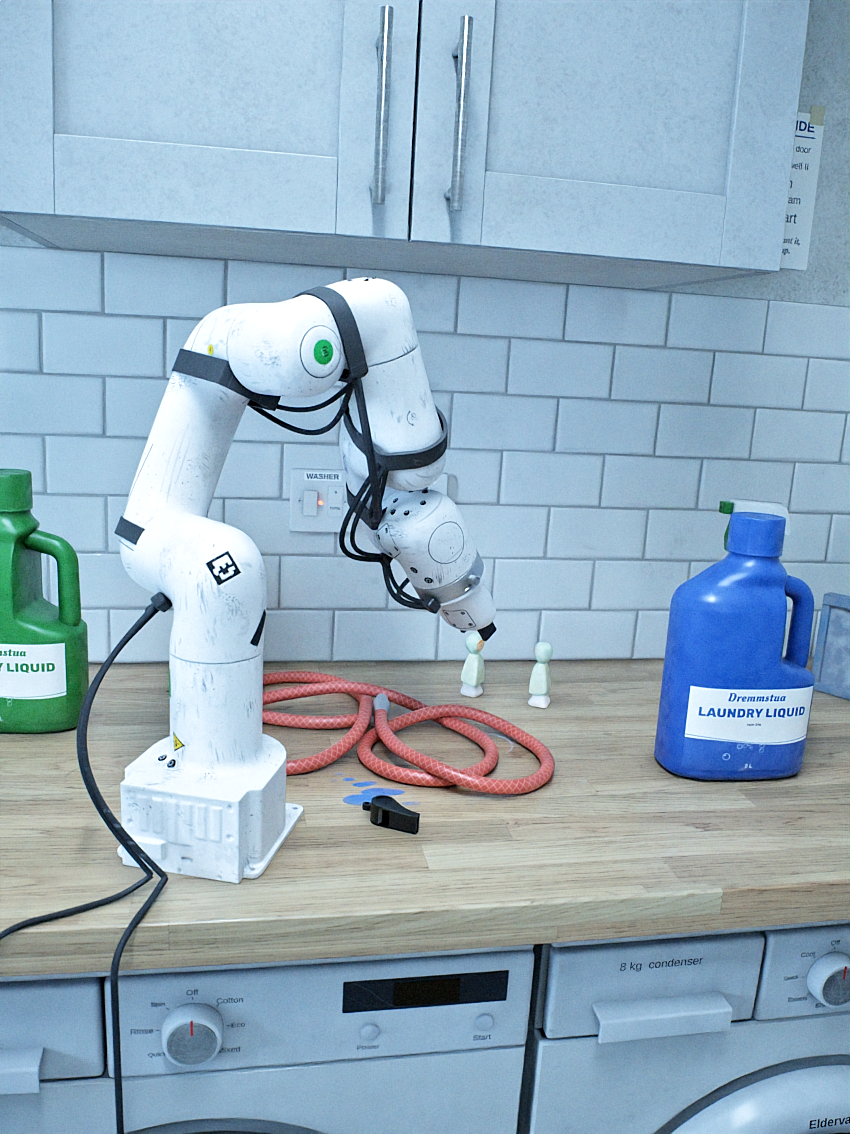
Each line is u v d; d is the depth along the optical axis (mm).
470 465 1302
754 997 898
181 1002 784
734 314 1322
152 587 814
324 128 875
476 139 894
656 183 944
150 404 1205
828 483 1411
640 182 940
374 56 861
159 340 1189
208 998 788
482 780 935
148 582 813
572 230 931
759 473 1386
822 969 889
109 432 1203
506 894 773
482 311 1256
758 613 968
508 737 1099
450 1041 843
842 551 1442
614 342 1301
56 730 1035
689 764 1001
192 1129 829
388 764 972
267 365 772
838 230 1329
